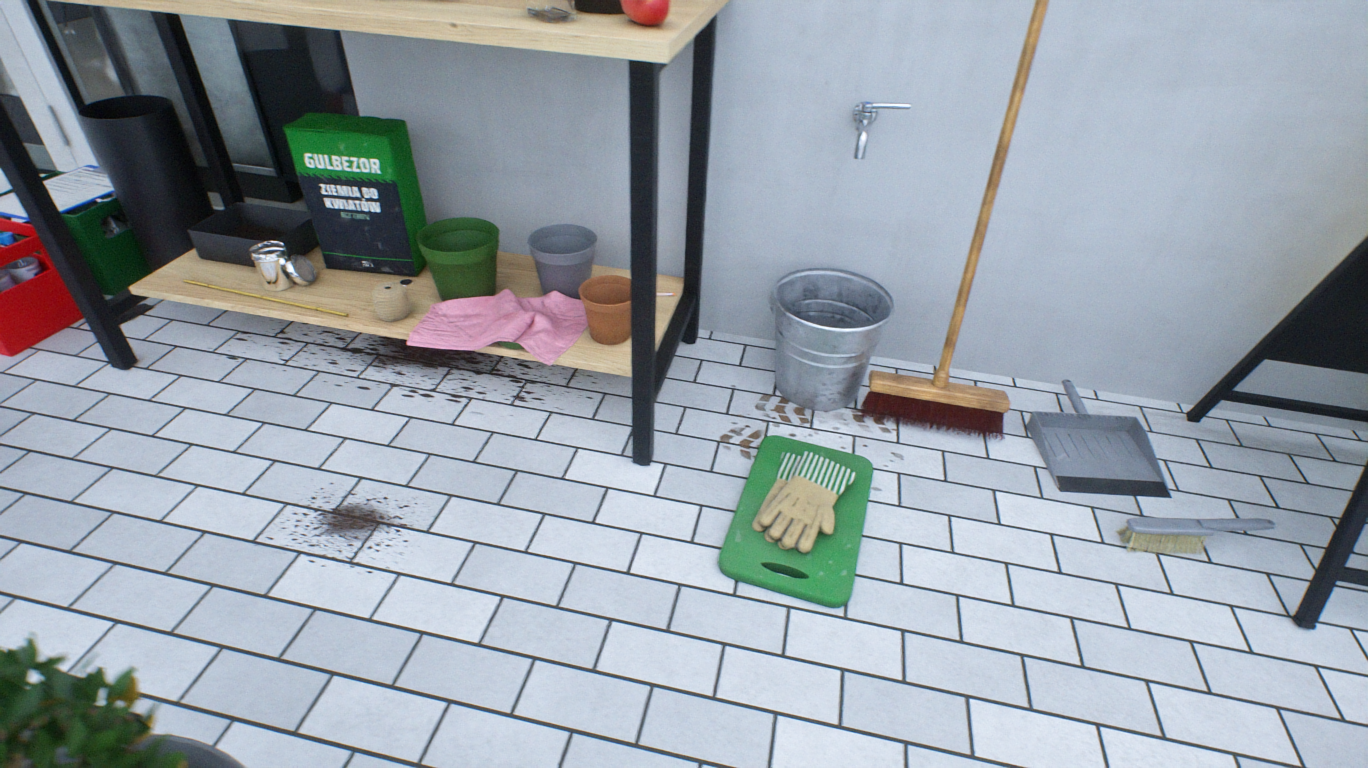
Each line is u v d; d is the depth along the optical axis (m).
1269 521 1.401
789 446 1.578
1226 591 1.352
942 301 1.782
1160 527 1.392
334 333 1.892
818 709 1.134
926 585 1.332
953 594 1.319
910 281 1.768
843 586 1.289
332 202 1.680
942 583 1.338
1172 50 1.374
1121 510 1.507
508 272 1.827
